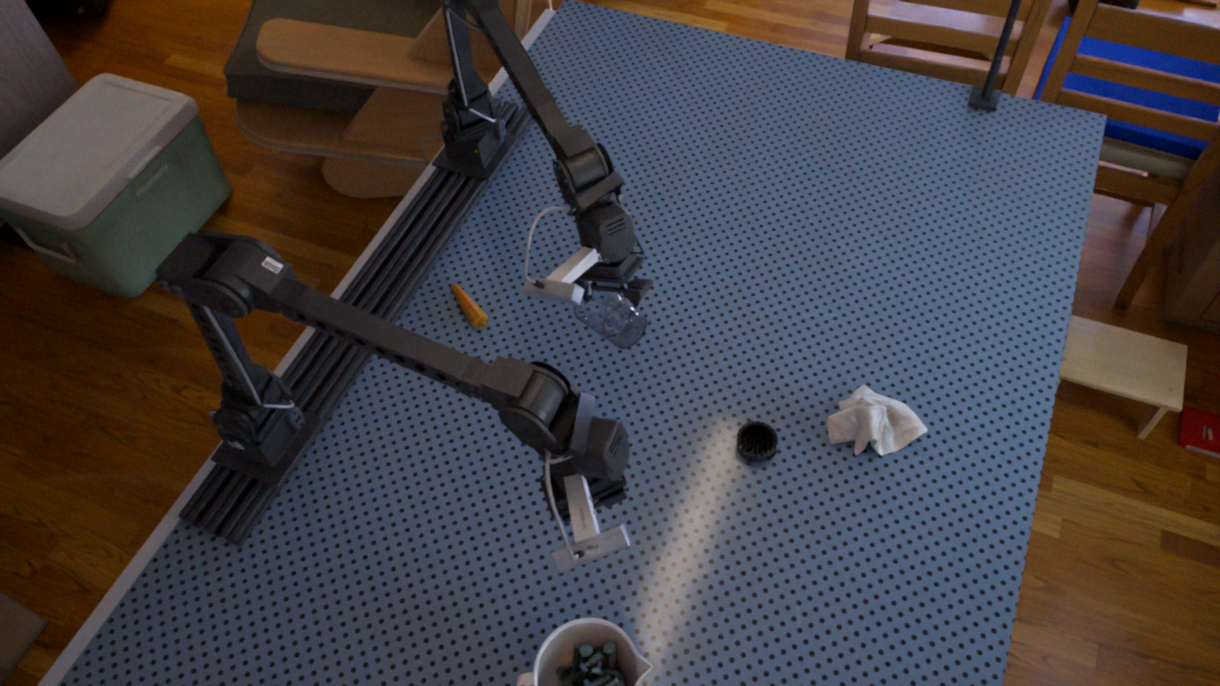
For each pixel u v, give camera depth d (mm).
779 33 3451
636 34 2282
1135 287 2585
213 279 1111
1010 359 1681
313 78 2773
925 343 1710
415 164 2874
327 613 1465
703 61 2210
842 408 1596
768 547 1494
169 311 2810
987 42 2213
